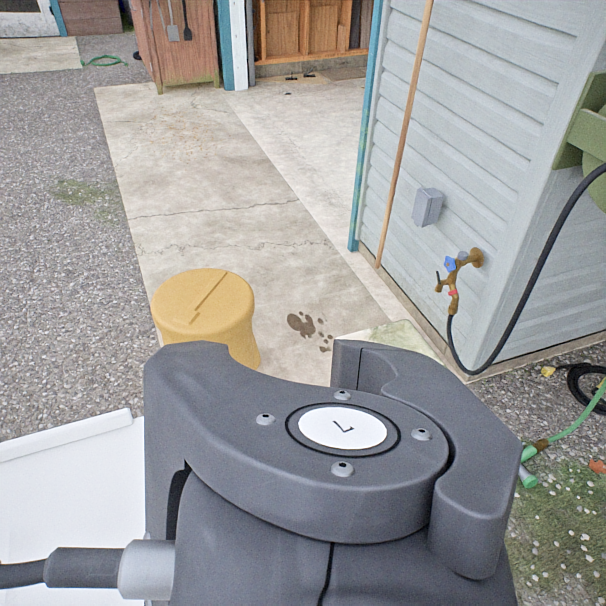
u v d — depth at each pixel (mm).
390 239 2253
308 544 85
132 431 749
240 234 2737
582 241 1618
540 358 2079
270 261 2561
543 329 1900
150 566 99
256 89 4378
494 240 1616
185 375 126
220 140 3606
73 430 718
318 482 83
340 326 2214
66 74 4555
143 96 4202
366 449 95
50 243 2638
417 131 1875
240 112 3995
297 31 4560
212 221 2827
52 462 710
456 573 81
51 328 2176
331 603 71
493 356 1520
